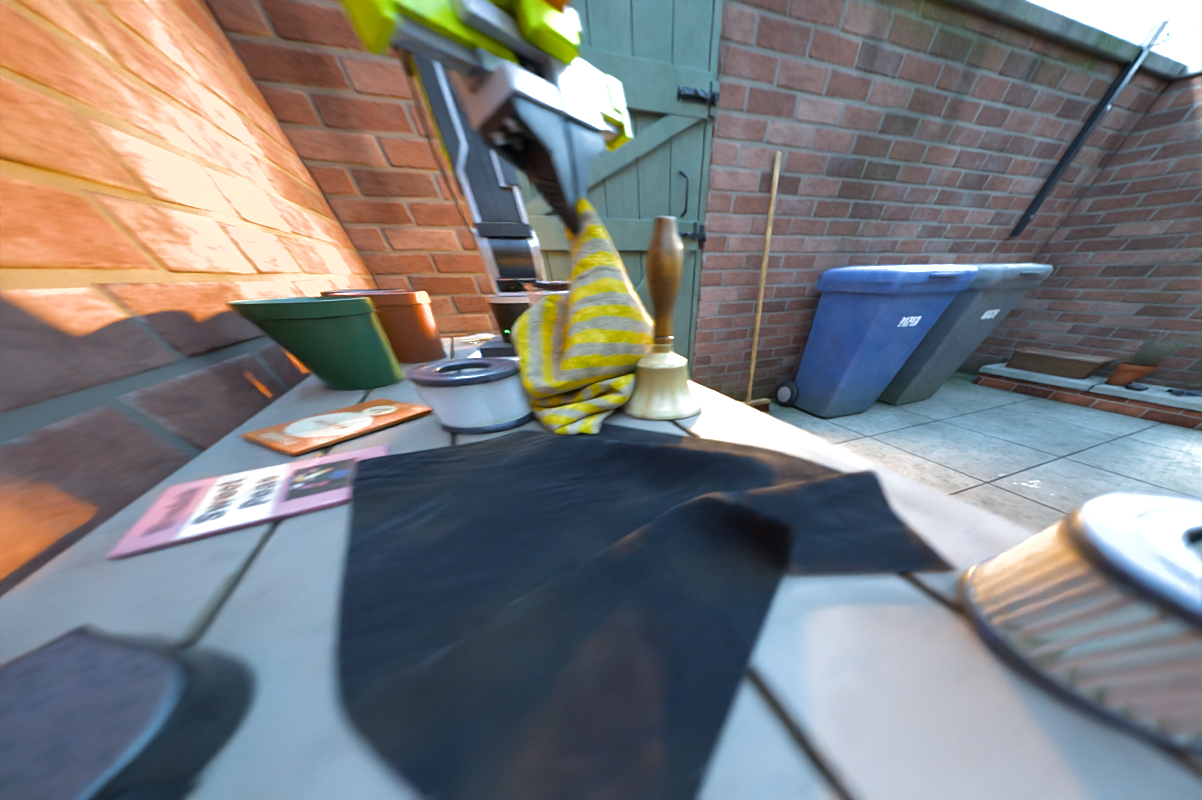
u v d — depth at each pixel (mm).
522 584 136
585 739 90
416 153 938
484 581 137
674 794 81
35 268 211
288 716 97
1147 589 75
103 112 317
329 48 779
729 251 1451
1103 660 86
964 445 1656
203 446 267
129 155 322
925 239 1779
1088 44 1343
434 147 339
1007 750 88
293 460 233
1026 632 103
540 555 150
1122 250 1909
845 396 1821
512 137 190
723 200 1299
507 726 93
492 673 102
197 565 149
